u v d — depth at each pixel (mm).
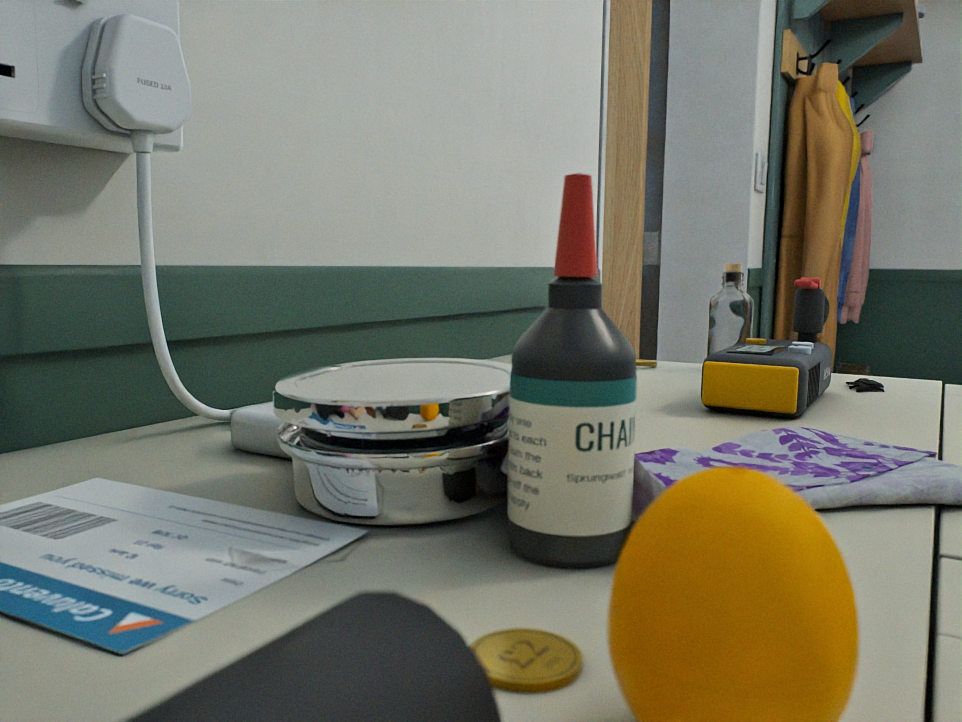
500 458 317
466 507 307
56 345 428
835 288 2069
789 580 140
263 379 570
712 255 1929
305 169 592
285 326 575
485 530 302
